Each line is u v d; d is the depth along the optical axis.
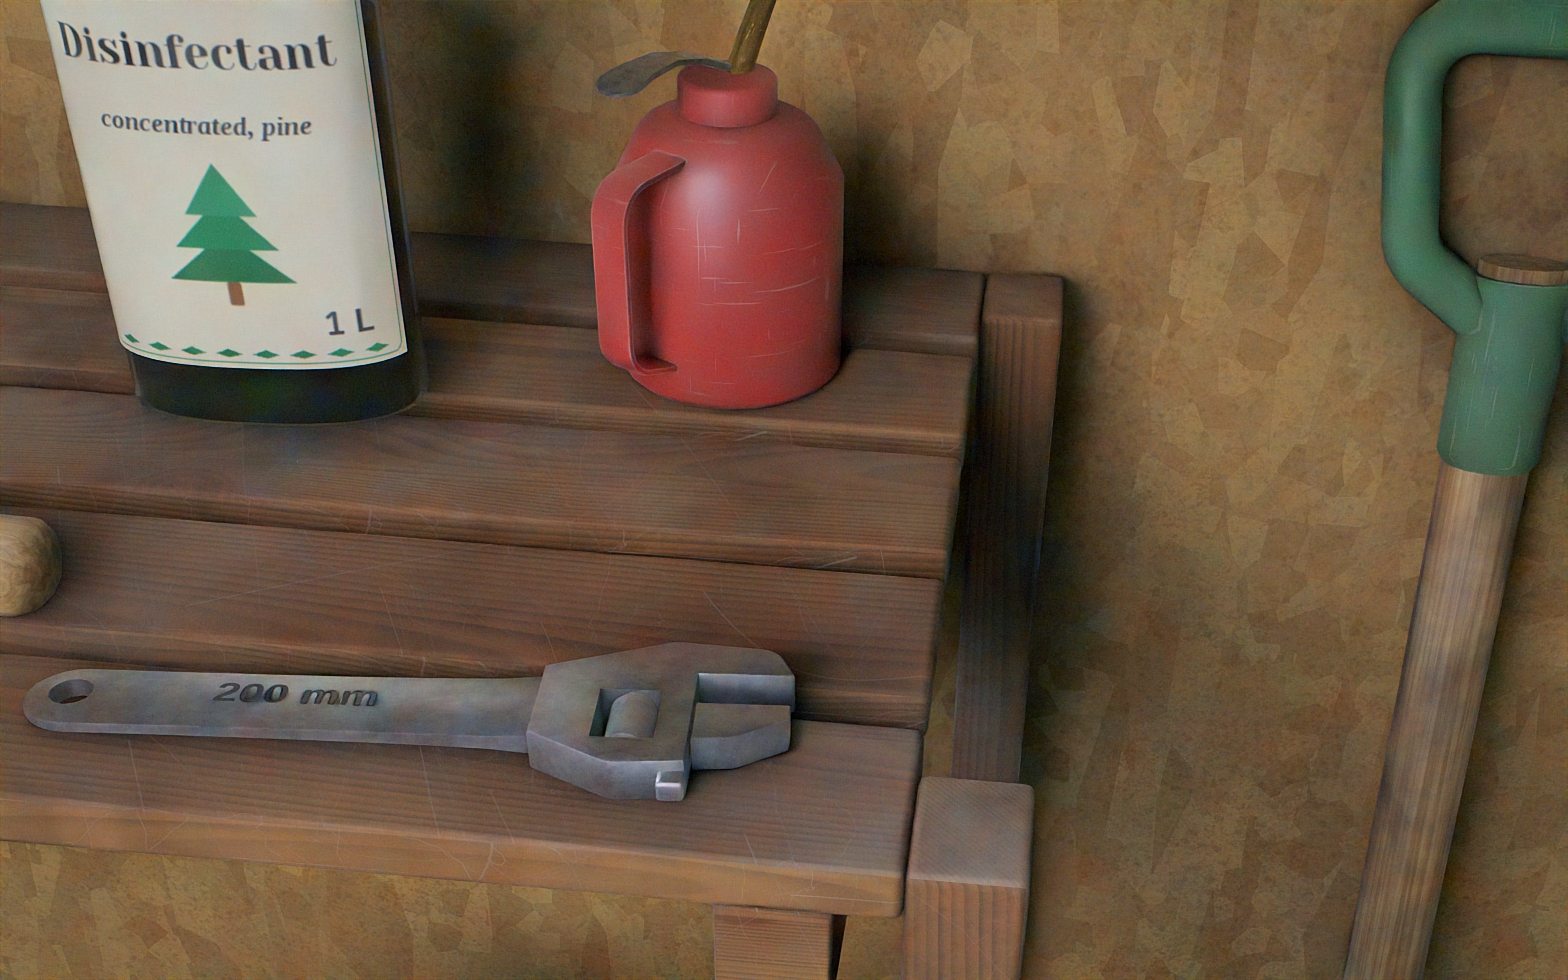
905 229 0.793
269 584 0.580
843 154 0.776
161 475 0.629
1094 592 0.895
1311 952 1.023
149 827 0.498
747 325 0.659
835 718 0.555
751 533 0.614
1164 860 0.992
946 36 0.743
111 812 0.496
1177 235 0.784
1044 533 0.877
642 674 0.527
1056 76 0.749
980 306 0.758
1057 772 0.962
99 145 0.595
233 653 0.560
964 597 0.831
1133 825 0.979
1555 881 0.978
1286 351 0.812
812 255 0.656
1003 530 0.808
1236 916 1.011
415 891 1.053
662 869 0.491
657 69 0.606
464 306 0.743
